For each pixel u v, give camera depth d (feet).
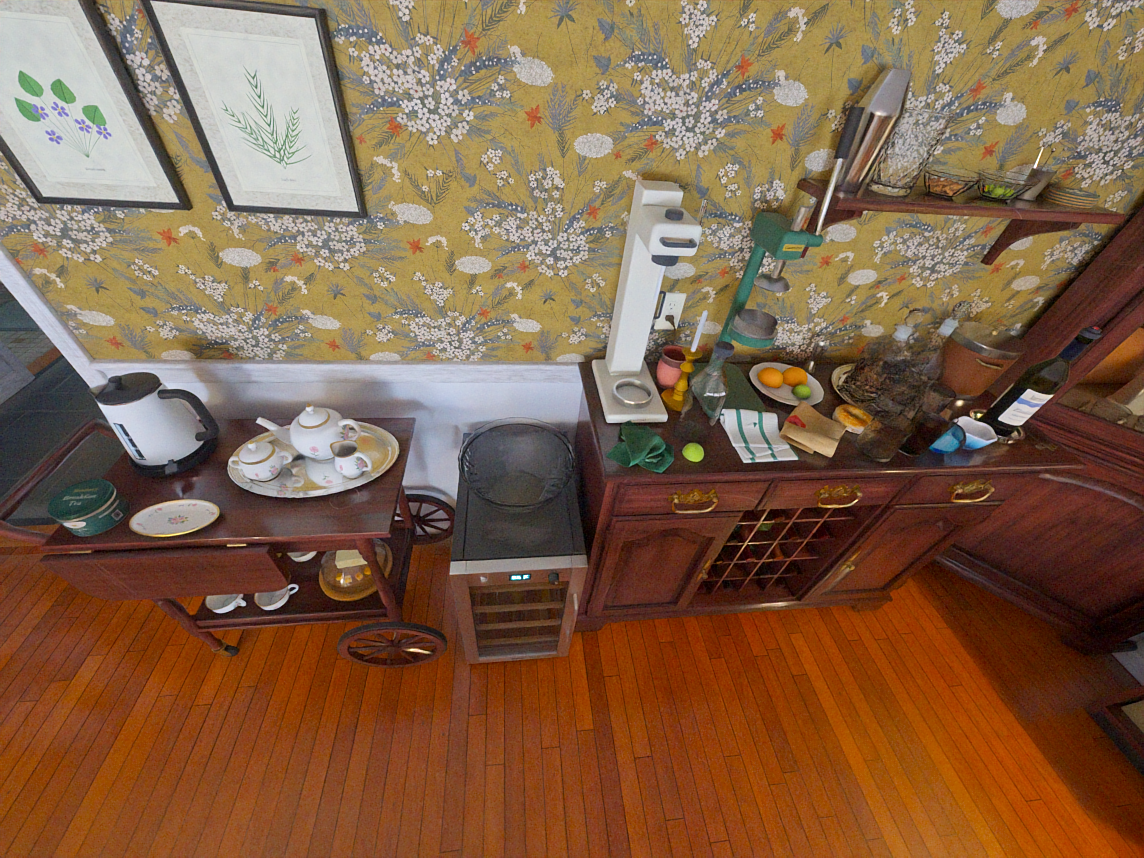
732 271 3.877
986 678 5.215
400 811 3.949
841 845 4.005
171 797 3.903
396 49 2.652
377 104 2.823
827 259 3.890
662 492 3.444
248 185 3.017
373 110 2.842
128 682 4.523
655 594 4.715
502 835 3.883
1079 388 5.033
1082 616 5.254
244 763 4.114
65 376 7.952
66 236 3.161
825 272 3.976
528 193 3.275
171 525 3.184
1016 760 4.609
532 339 4.149
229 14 2.430
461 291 3.750
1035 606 5.563
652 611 5.004
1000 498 4.041
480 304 3.850
